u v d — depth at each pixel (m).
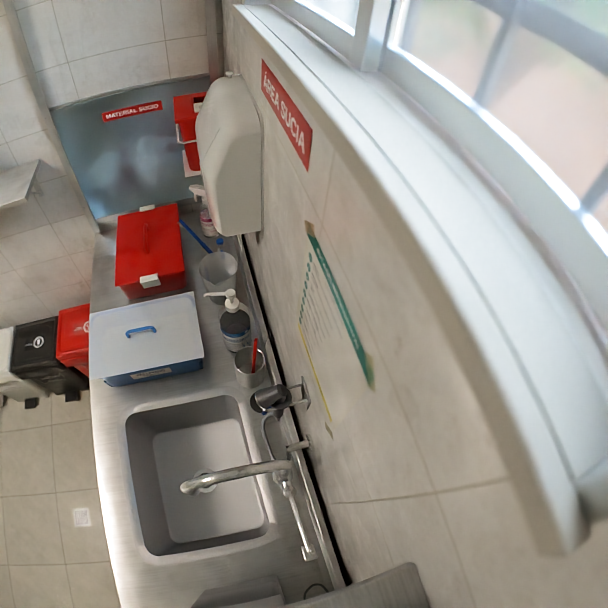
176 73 0.905
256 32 0.407
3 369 1.368
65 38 0.685
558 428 0.128
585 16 0.112
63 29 0.661
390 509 0.351
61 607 1.136
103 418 0.911
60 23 0.644
